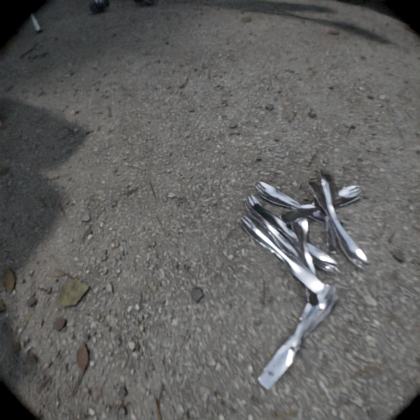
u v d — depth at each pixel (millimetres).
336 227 414
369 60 711
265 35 848
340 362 317
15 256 459
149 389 323
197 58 787
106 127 642
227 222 452
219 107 634
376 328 333
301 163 508
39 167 591
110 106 694
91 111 694
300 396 301
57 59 967
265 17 950
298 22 900
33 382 332
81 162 580
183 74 744
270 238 416
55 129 671
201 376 328
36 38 1252
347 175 481
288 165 509
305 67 706
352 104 596
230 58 764
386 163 488
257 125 583
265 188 484
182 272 411
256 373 323
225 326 360
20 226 496
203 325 364
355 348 324
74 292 406
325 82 656
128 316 377
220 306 376
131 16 1137
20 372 341
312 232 425
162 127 615
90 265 434
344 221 430
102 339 365
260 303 373
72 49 1002
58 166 583
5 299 412
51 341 367
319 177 485
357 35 815
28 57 1062
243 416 296
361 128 548
